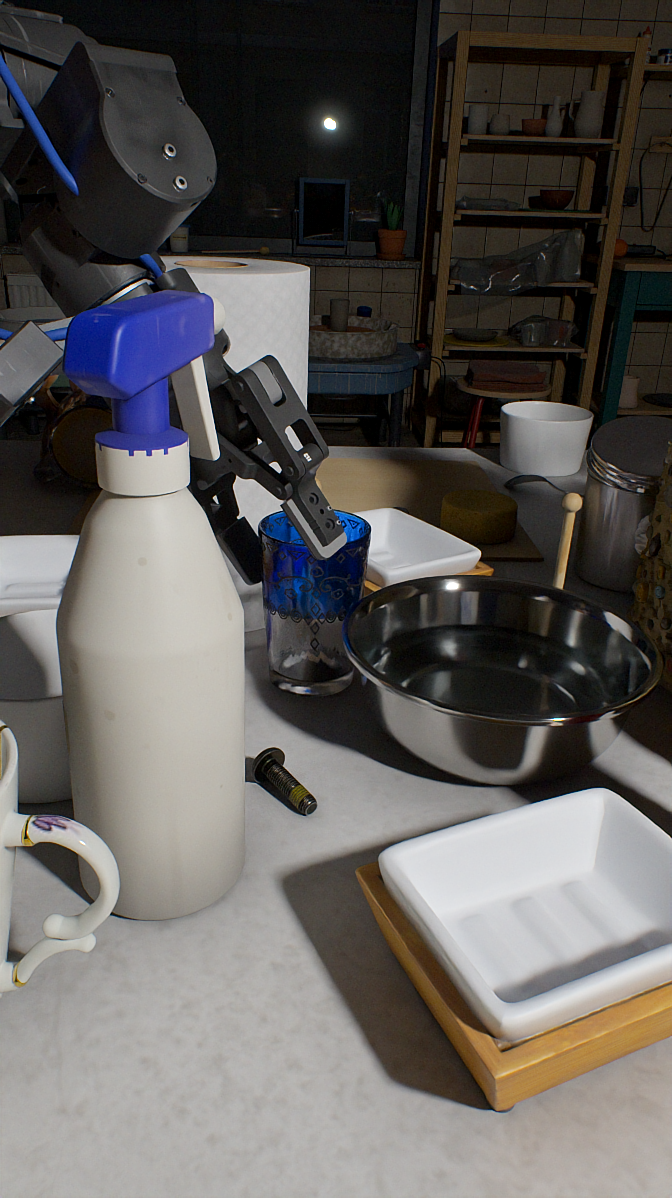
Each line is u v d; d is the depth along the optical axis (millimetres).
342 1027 334
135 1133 295
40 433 4062
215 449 361
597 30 3806
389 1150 293
